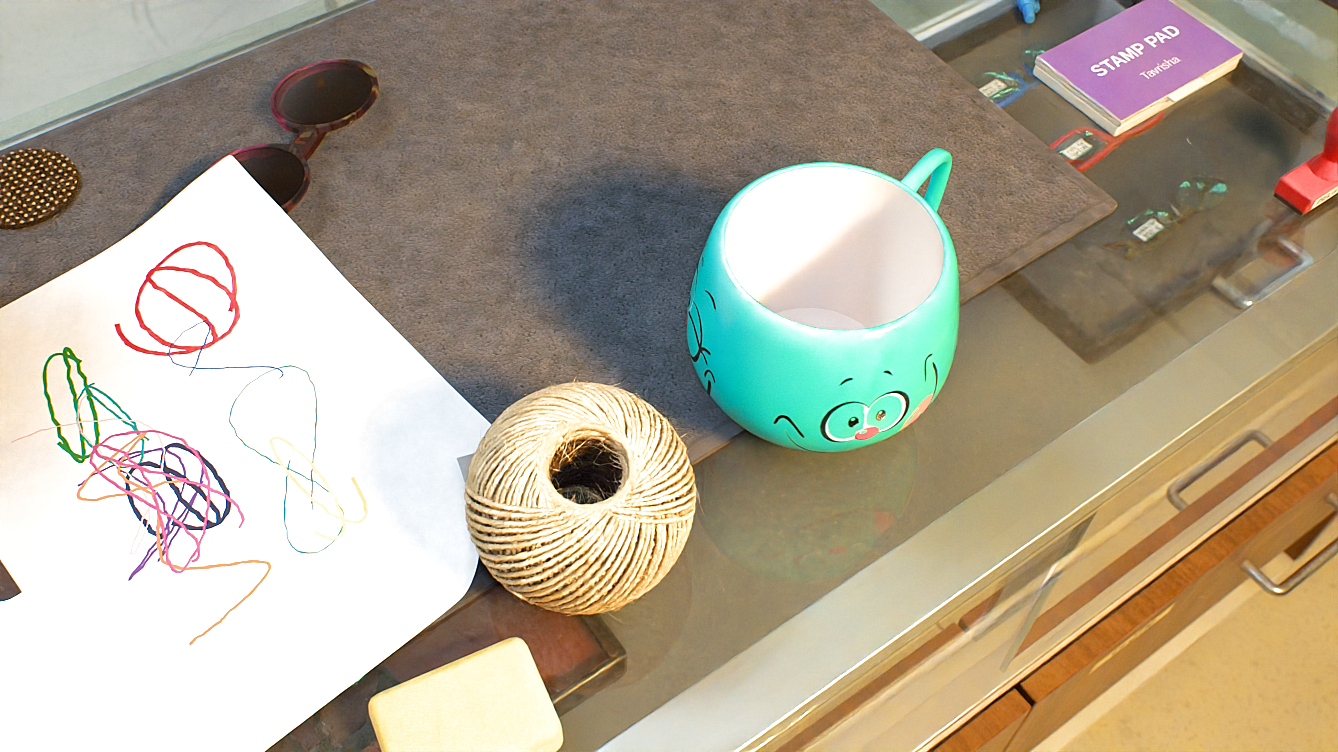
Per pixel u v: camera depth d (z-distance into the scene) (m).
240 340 0.639
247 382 0.624
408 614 0.550
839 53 0.778
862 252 0.603
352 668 0.535
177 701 0.526
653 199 0.702
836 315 0.631
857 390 0.526
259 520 0.577
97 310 0.650
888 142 0.731
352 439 0.604
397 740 0.499
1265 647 1.536
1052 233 0.690
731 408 0.559
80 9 2.237
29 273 0.665
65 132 0.729
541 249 0.679
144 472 0.592
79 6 2.242
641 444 0.512
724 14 0.799
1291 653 1.531
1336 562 1.606
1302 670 1.518
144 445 0.601
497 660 0.519
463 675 0.515
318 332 0.643
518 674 0.516
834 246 0.607
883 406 0.537
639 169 0.716
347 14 0.795
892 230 0.584
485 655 0.521
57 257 0.672
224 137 0.728
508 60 0.770
